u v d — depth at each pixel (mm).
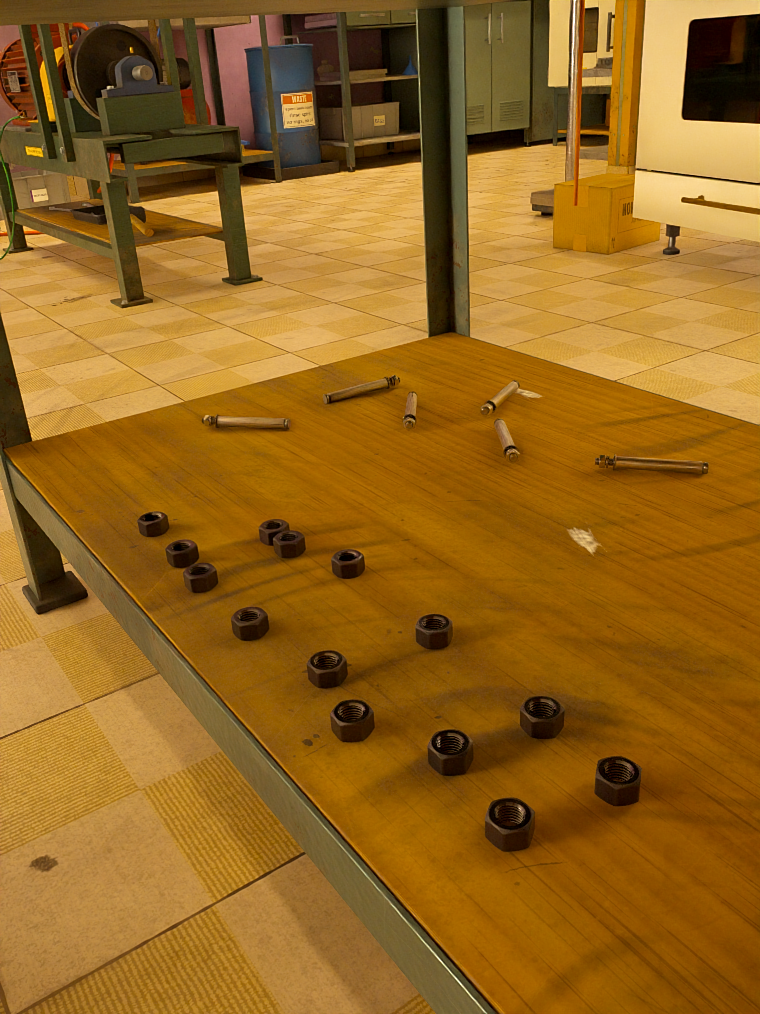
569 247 2767
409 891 453
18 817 784
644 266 2513
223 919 678
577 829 482
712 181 2296
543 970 410
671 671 597
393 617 674
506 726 558
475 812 497
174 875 717
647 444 931
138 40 2536
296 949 651
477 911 440
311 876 708
